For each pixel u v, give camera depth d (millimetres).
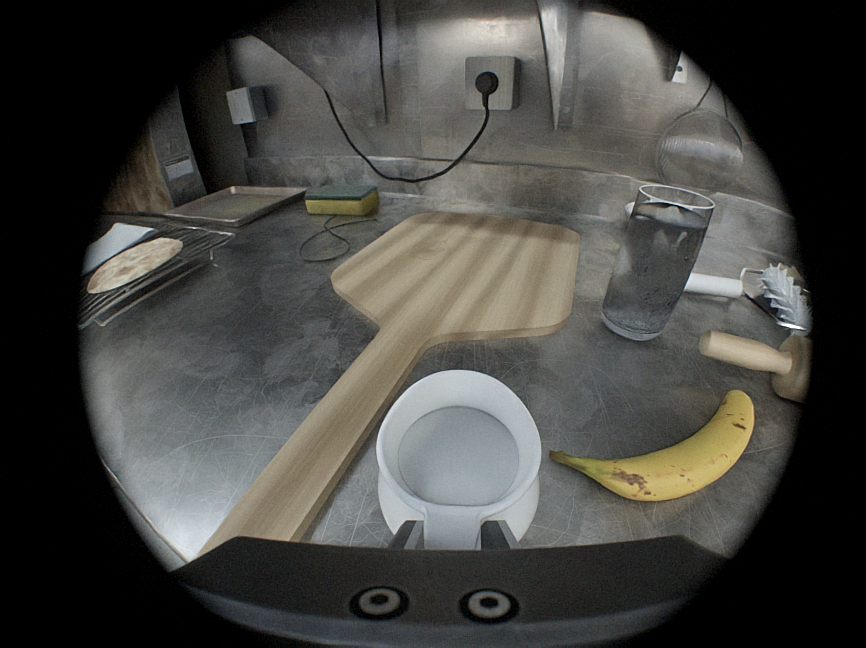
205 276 444
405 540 90
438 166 653
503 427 173
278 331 335
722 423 201
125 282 362
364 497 198
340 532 181
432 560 52
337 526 183
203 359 302
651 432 228
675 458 184
